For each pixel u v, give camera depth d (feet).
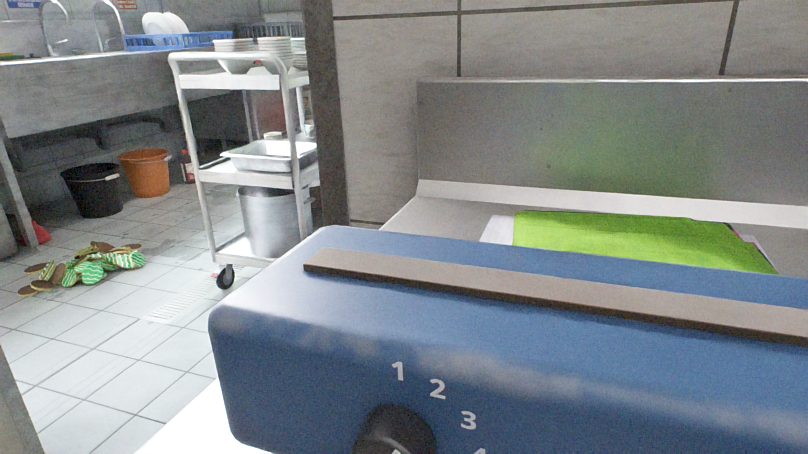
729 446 0.374
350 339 0.482
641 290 0.513
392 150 1.656
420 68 1.522
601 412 0.403
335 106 1.664
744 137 1.203
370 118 1.642
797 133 1.164
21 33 9.820
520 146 1.398
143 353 5.671
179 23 11.428
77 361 5.587
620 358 0.431
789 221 1.210
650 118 1.258
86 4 11.033
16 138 8.869
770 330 0.443
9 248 8.135
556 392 0.414
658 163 1.290
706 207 1.275
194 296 6.822
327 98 1.663
